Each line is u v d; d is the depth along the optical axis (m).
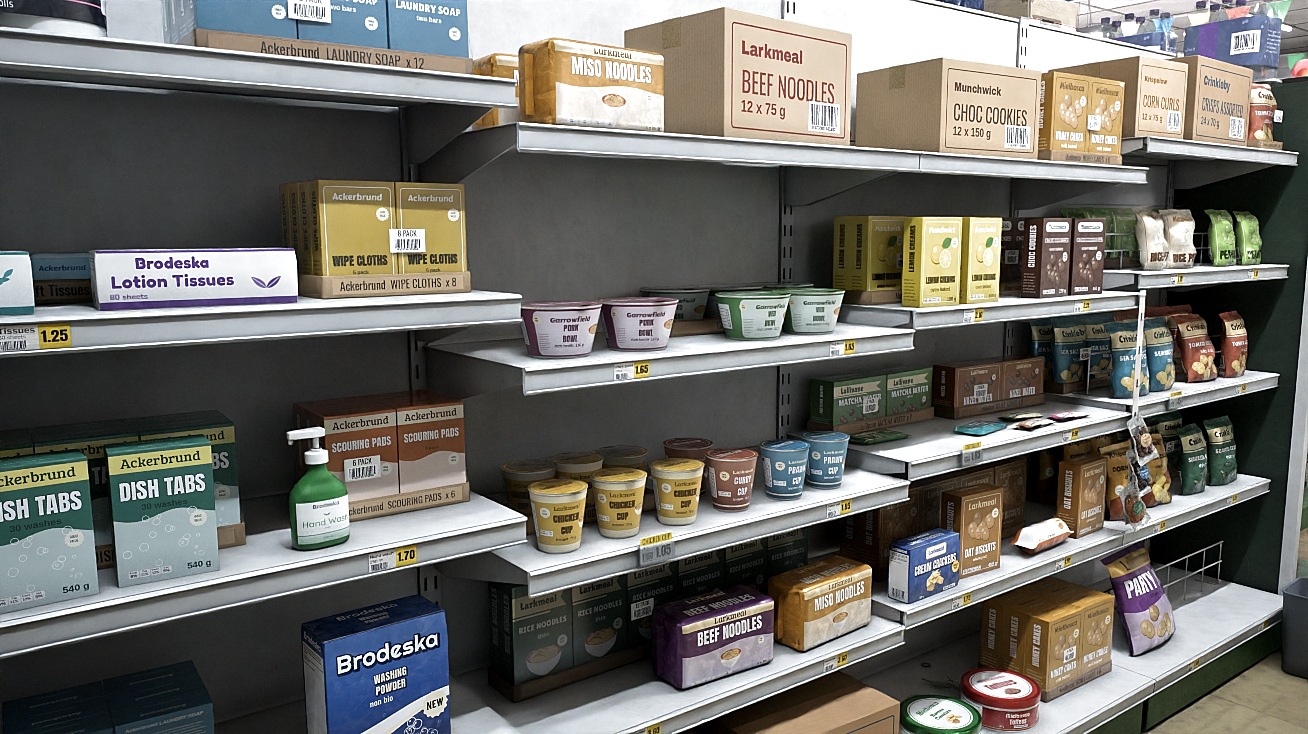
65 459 1.145
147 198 1.477
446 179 1.640
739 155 1.680
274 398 1.623
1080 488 2.573
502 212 1.838
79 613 1.144
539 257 1.897
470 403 1.842
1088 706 2.468
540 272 1.902
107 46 1.099
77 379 1.448
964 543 2.288
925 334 2.643
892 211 2.507
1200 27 3.392
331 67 1.249
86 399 1.457
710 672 1.831
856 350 1.916
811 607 1.961
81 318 1.109
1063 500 2.607
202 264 1.220
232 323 1.212
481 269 1.825
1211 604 3.137
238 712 1.643
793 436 2.339
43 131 1.388
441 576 1.845
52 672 1.470
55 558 1.149
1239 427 3.283
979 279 2.185
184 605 1.214
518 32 1.818
